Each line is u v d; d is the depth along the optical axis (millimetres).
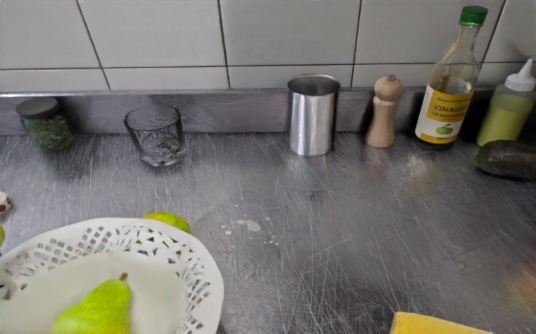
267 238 618
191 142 804
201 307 427
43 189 711
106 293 469
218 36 698
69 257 499
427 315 519
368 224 635
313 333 504
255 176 724
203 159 763
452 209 654
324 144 746
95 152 787
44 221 654
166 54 723
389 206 662
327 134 732
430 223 633
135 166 752
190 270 466
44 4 662
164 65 739
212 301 429
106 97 766
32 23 685
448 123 715
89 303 454
